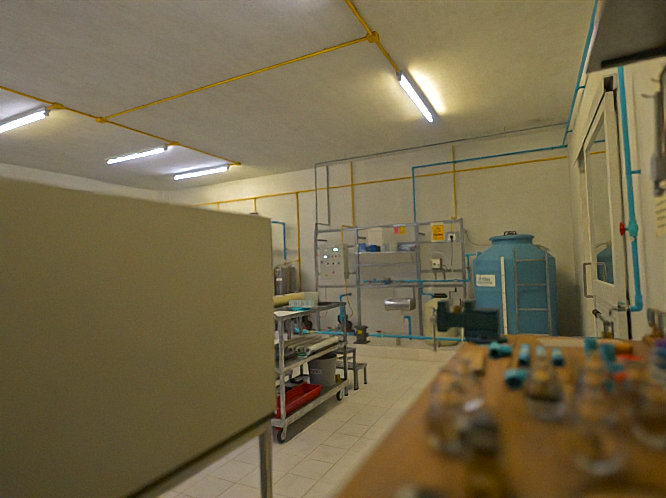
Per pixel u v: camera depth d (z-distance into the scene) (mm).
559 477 550
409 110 4411
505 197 5491
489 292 4622
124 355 892
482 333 1477
